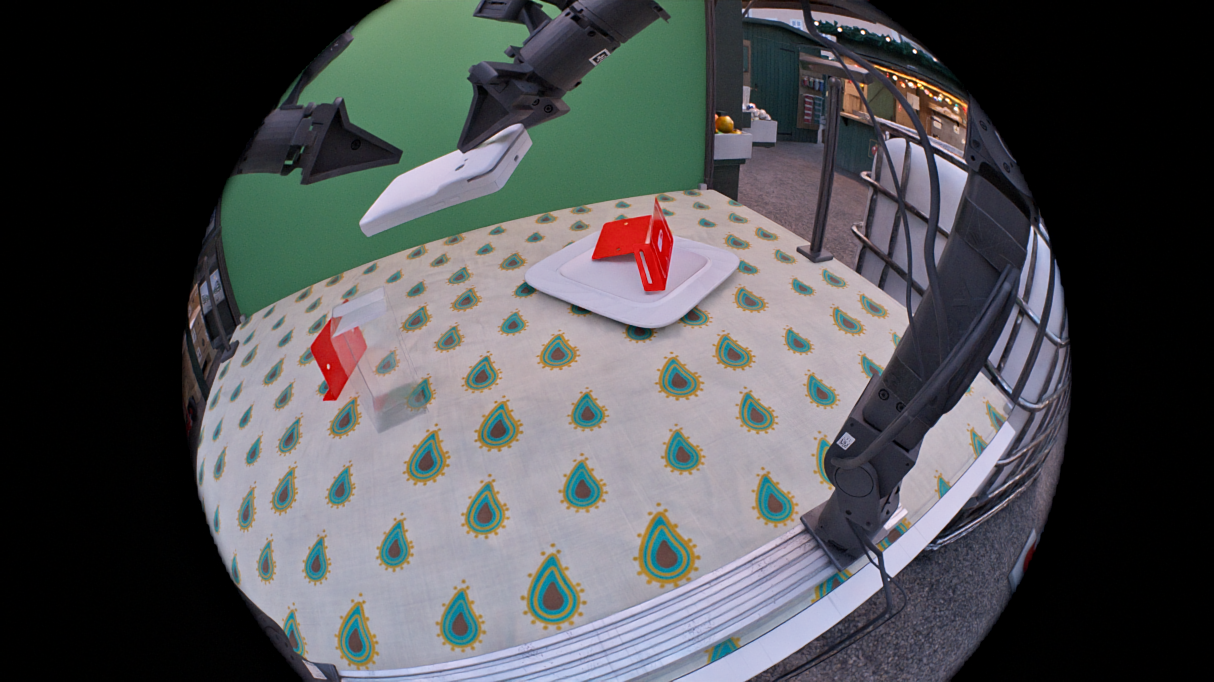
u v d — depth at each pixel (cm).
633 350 59.8
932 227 16.7
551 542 38.4
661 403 52.0
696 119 101.8
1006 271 13.4
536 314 67.5
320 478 42.8
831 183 71.5
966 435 44.7
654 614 31.0
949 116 432.0
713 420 49.7
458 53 68.1
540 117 31.9
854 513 28.4
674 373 56.0
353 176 75.3
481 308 69.7
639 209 102.6
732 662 29.1
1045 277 50.3
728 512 40.4
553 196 101.4
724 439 47.5
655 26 79.9
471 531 39.1
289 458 44.7
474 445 47.6
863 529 29.6
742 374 55.5
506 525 39.8
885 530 34.0
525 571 36.0
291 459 44.7
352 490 41.9
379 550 36.5
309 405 52.7
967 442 43.8
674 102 96.5
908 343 21.2
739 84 146.5
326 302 76.9
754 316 65.7
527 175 95.2
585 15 22.0
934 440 44.8
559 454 46.6
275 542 34.5
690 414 50.5
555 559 37.1
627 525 39.8
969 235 15.1
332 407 52.4
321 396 54.2
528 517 40.5
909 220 103.6
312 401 53.4
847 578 33.4
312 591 31.1
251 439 46.7
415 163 81.1
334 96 59.1
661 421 49.9
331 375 52.2
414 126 75.3
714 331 62.8
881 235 120.1
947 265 17.2
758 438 47.3
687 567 36.2
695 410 51.0
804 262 80.4
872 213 120.5
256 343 67.5
